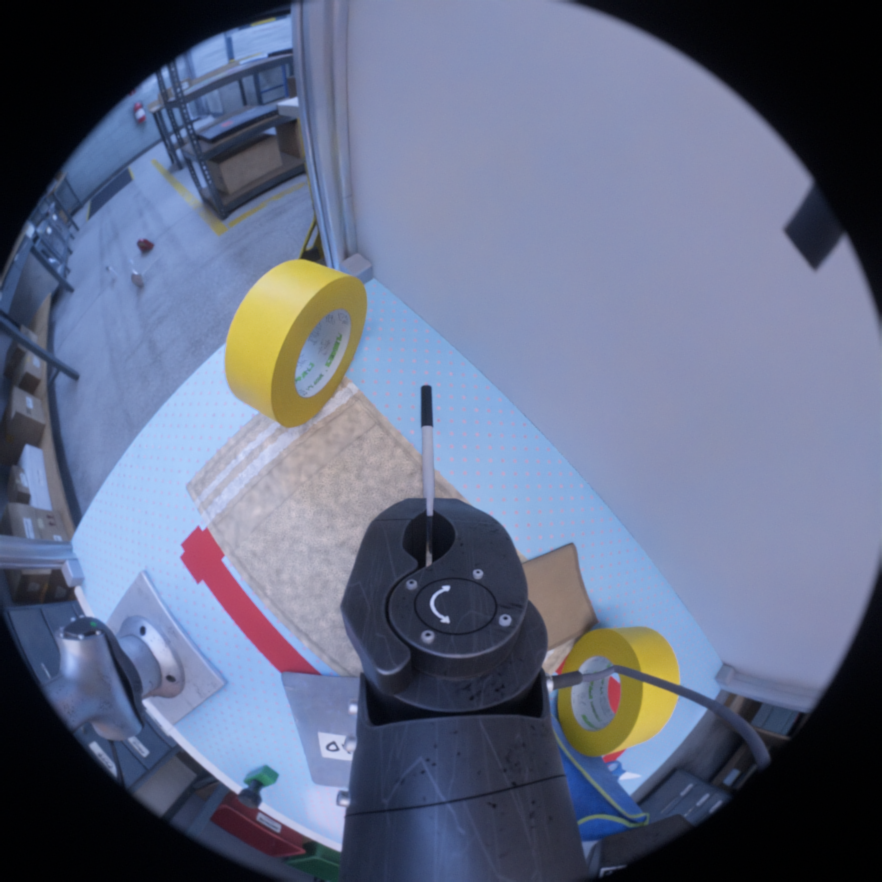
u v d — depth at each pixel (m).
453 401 0.319
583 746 0.171
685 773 0.645
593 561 0.296
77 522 0.813
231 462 0.275
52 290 0.895
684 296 0.112
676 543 0.244
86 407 0.947
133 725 0.099
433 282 0.272
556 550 0.287
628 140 0.072
